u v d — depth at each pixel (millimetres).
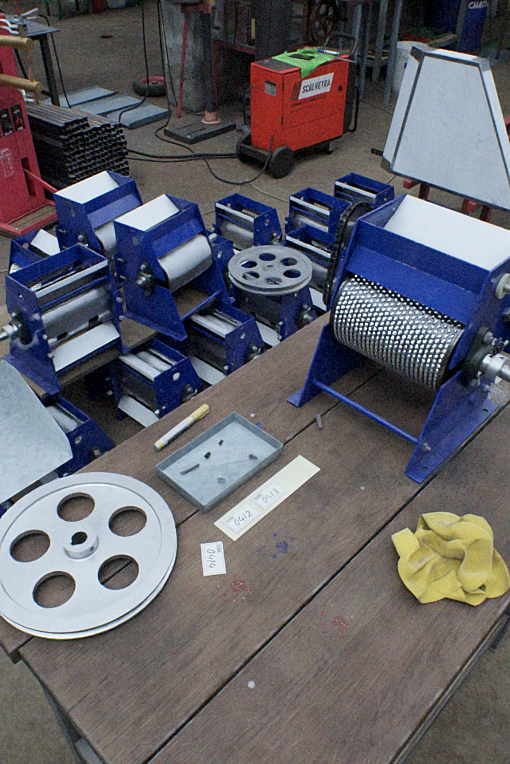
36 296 1836
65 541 1010
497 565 1008
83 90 5532
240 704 865
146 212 2253
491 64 6350
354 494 1139
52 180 3877
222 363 2481
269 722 848
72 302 2005
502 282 1054
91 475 1132
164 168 4396
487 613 966
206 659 912
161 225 2153
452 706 1691
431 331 1094
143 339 2277
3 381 1911
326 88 4193
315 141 4371
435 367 1097
